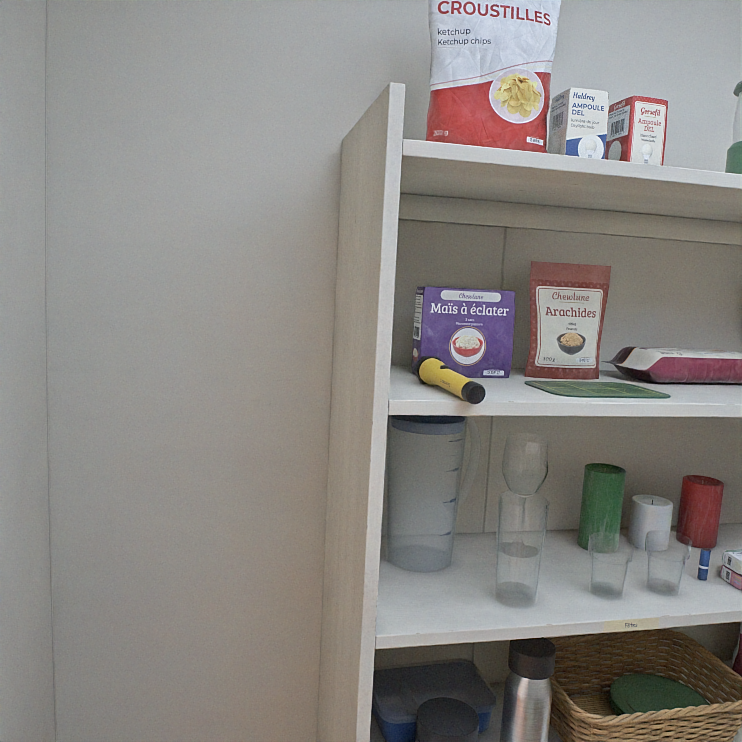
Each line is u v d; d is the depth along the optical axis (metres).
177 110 1.005
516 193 1.003
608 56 1.130
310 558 1.144
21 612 0.899
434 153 0.761
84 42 0.966
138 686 1.114
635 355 1.085
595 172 0.803
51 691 1.061
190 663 1.127
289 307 1.079
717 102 1.183
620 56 1.134
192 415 1.071
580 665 1.214
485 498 1.195
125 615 1.093
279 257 1.065
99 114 0.983
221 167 1.029
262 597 1.137
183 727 1.140
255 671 1.152
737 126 0.984
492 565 1.057
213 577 1.114
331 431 1.092
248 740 1.167
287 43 1.023
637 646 1.242
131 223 1.013
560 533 1.212
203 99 1.010
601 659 1.225
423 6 1.057
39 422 0.975
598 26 1.119
